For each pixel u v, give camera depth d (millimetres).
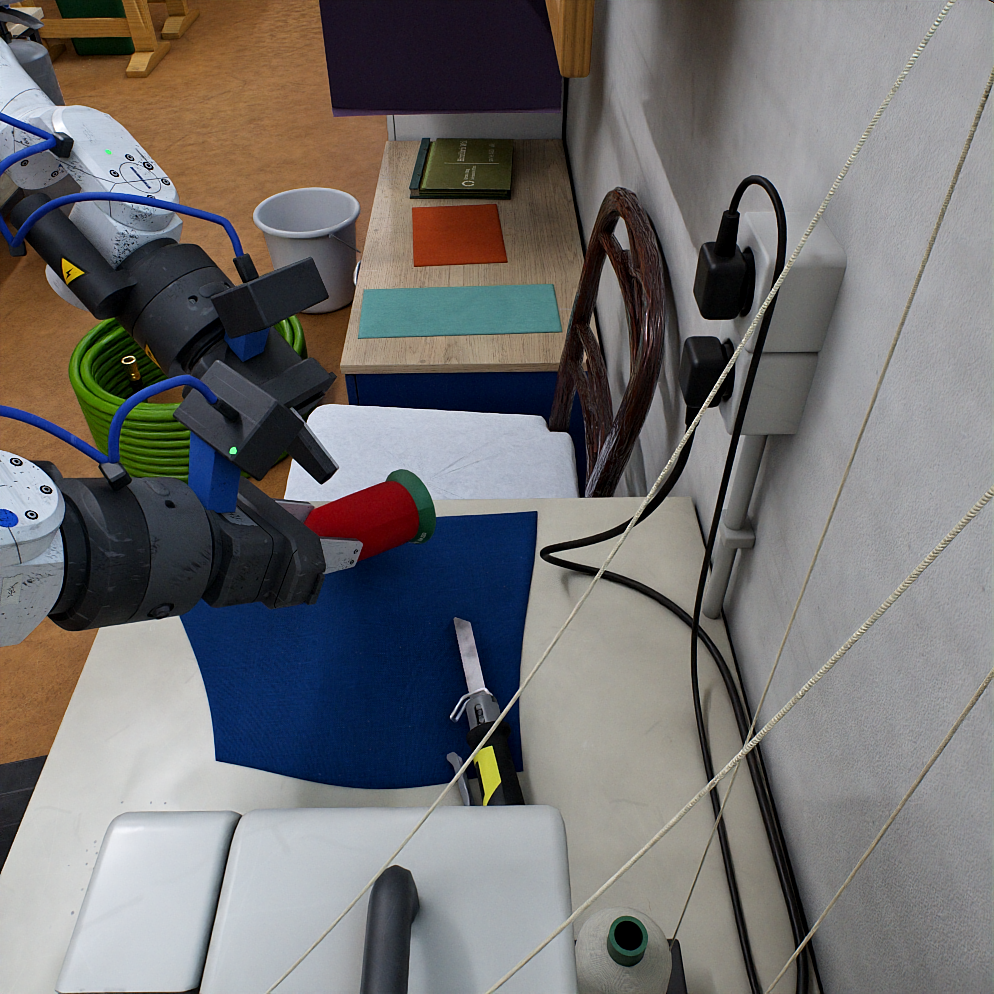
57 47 4378
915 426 423
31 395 2287
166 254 656
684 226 912
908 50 425
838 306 514
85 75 4176
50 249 634
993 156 355
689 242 890
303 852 315
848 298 499
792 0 584
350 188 3210
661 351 916
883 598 459
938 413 401
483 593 781
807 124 559
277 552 563
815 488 554
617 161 1371
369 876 308
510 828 321
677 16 932
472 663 696
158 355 665
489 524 845
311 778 651
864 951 488
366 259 1778
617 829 621
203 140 3563
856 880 498
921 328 416
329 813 330
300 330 2094
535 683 712
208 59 4338
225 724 685
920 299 416
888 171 447
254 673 720
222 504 553
